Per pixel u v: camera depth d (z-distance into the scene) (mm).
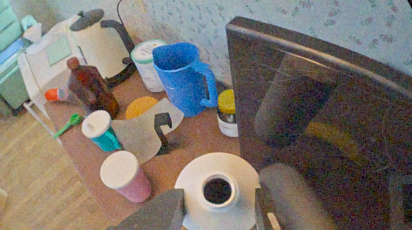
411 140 160
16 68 1866
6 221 1423
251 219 205
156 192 536
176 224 172
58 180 1577
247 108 296
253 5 446
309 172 302
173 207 175
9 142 1932
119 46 748
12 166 1743
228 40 235
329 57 174
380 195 231
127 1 861
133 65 805
